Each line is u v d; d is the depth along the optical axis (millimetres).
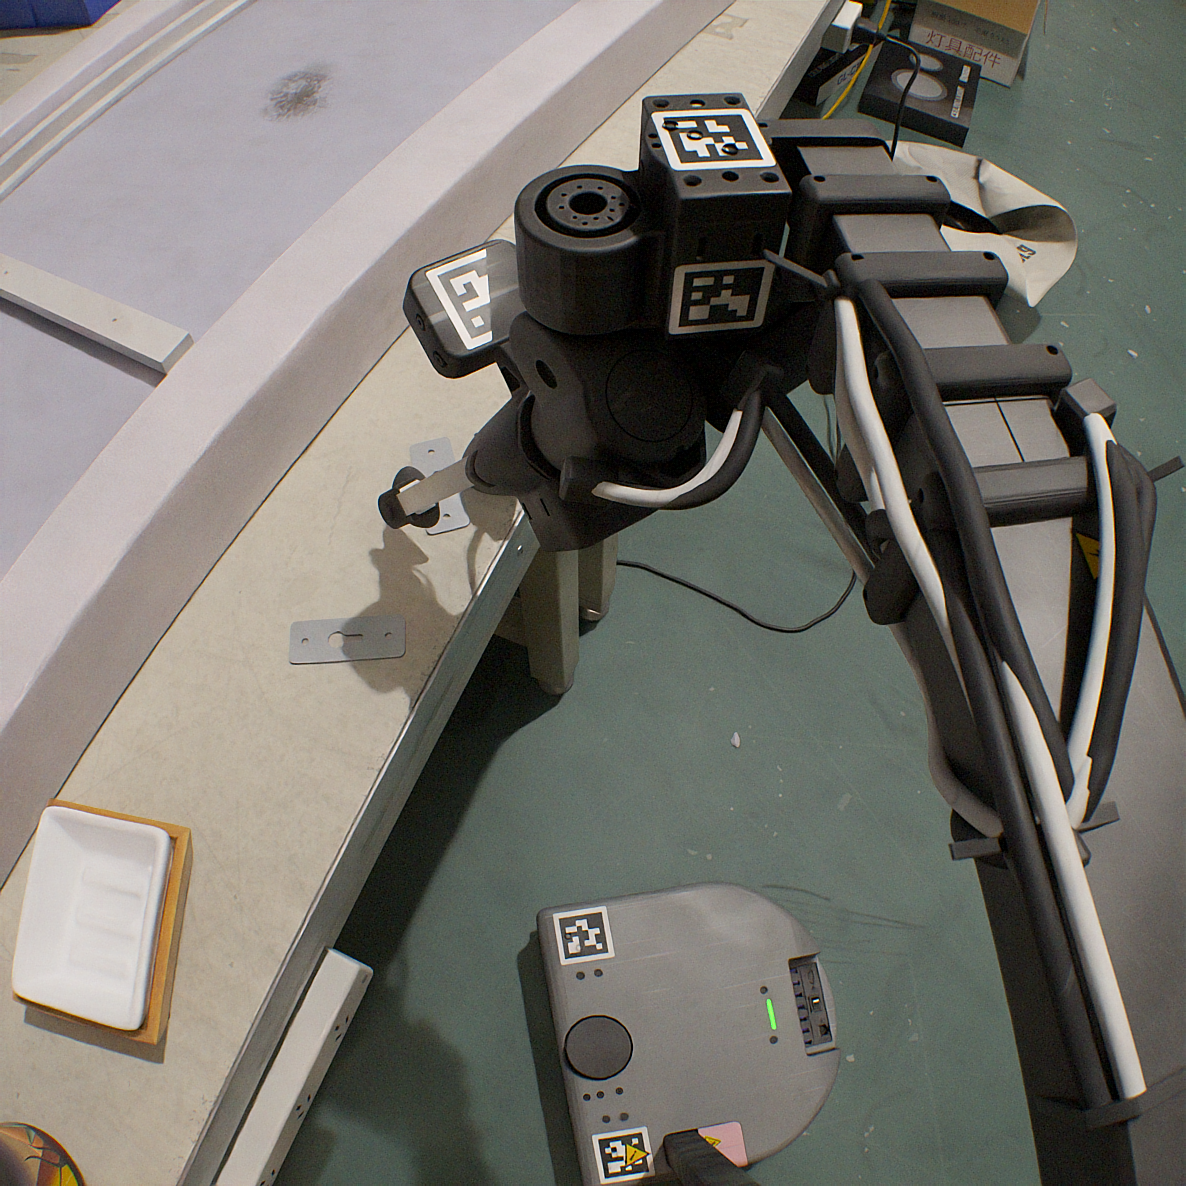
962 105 1904
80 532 488
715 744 1284
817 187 247
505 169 675
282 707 539
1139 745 176
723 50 858
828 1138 1045
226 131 729
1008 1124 1042
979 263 233
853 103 1970
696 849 1219
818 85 1899
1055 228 1520
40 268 655
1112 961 156
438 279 377
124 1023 407
